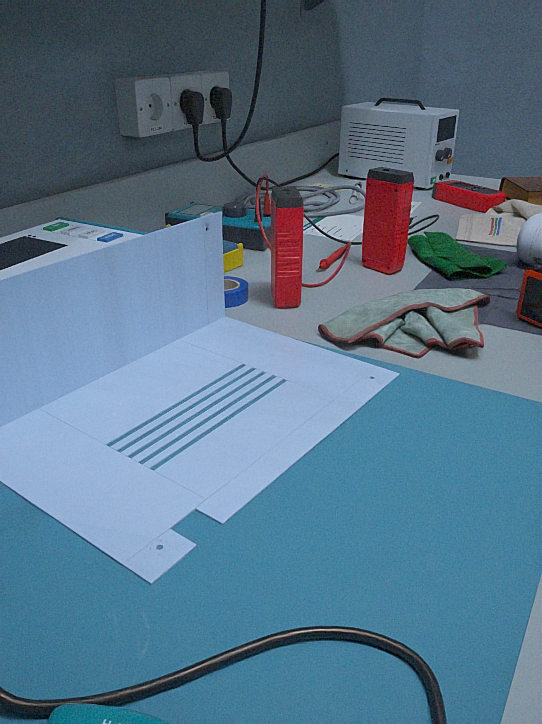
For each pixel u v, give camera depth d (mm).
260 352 675
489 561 415
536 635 370
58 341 572
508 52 1870
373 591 393
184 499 465
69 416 563
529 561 416
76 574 404
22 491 472
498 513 456
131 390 603
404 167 1356
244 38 1201
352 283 869
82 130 924
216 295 734
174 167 1077
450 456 517
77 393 598
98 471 494
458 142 2045
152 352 674
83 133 927
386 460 511
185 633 365
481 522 448
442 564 413
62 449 519
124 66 963
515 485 484
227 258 897
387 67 1802
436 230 1093
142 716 303
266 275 896
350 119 1396
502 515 455
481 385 625
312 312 782
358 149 1410
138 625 370
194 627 369
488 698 331
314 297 824
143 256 625
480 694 333
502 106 1936
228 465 501
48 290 547
